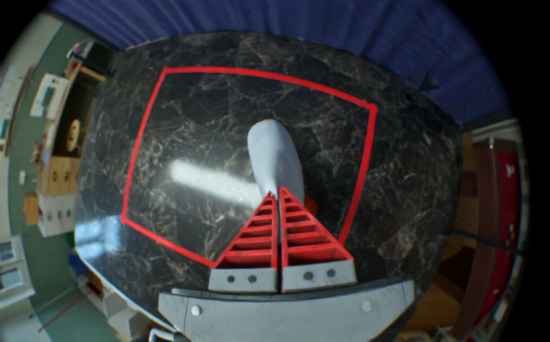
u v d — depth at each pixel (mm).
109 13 254
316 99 459
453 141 338
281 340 61
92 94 1269
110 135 628
